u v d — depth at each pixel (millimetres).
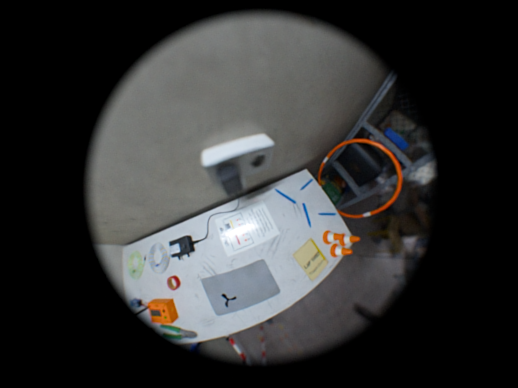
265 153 190
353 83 113
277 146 252
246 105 121
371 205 1273
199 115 98
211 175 163
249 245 278
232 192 194
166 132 86
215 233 288
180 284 165
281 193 377
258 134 188
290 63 73
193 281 184
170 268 186
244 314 146
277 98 128
